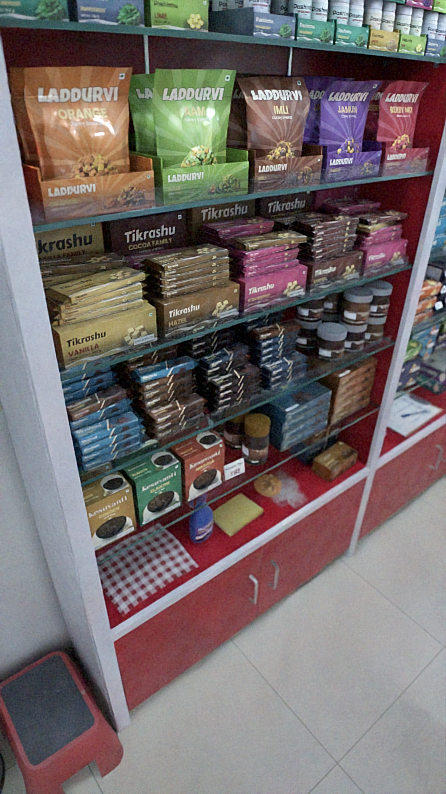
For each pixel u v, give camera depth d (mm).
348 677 1671
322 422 1535
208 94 835
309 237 1149
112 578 1386
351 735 1516
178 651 1508
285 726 1536
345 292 1386
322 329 1389
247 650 1747
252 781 1406
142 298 931
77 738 1299
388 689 1638
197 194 865
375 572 2040
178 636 1464
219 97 851
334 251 1211
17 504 1239
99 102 732
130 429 1029
